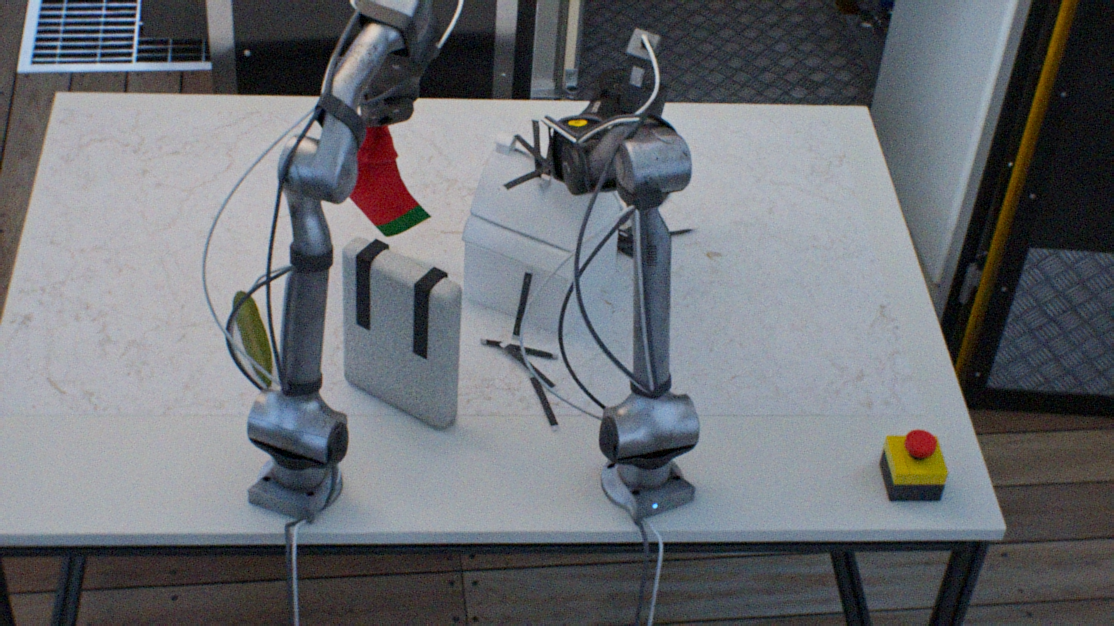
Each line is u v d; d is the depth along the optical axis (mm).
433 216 2691
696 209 2746
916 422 2434
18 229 3810
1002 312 3419
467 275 2529
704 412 2419
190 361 2426
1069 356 3492
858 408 2445
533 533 2246
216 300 2520
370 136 2409
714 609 3173
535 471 2319
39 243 2585
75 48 4344
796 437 2397
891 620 3182
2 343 2428
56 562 3152
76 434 2313
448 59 2983
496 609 3141
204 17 4413
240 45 2917
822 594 3215
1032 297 3394
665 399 2212
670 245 2124
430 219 2685
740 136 2895
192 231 2627
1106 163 3185
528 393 2424
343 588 3153
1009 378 3534
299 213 2039
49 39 4358
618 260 2644
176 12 4403
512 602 3155
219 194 2695
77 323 2466
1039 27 3085
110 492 2244
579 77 4371
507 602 3154
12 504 2219
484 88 3031
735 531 2269
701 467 2344
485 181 2468
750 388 2460
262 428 2185
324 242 2062
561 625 3125
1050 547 3336
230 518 2226
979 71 3330
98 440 2308
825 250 2693
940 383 2494
